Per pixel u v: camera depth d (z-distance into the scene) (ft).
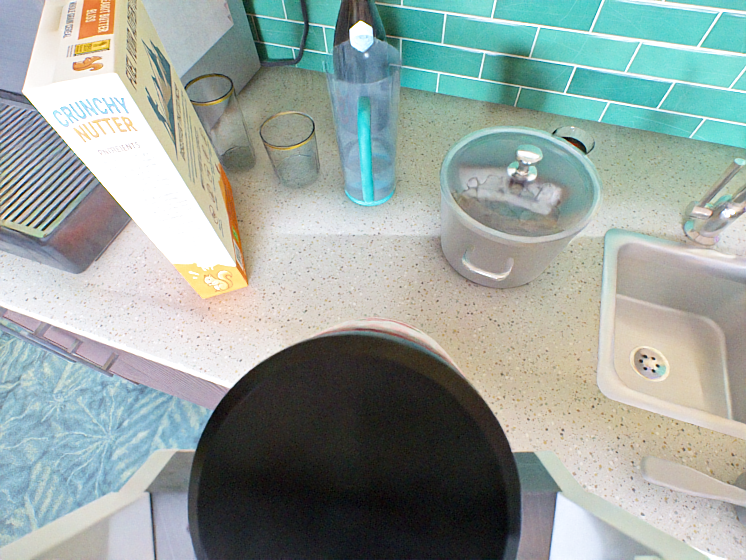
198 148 1.556
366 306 1.703
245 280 1.735
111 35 0.998
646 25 1.846
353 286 1.756
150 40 1.301
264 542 0.239
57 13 1.066
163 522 0.263
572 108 2.280
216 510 0.241
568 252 1.825
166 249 1.423
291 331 1.650
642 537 0.228
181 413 4.412
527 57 2.131
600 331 1.614
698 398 1.900
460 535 0.233
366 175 1.567
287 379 0.242
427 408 0.237
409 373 0.238
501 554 0.231
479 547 0.232
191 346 1.625
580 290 1.719
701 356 2.008
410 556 0.234
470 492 0.233
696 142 2.186
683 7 1.749
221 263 1.581
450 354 1.582
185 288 1.771
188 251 1.466
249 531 0.240
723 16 1.731
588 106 2.241
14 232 1.606
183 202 1.274
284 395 0.242
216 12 2.134
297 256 1.848
